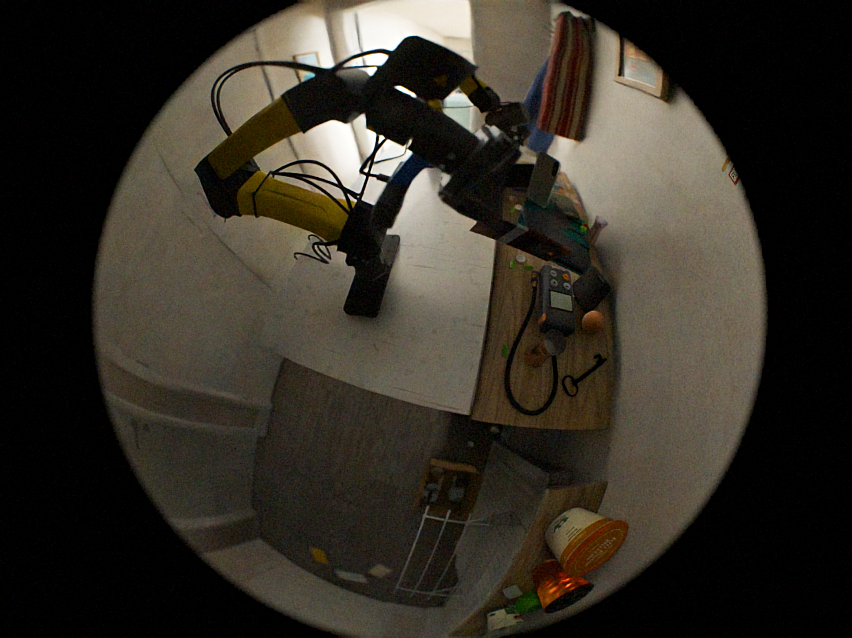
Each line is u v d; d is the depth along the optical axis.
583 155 0.498
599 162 0.403
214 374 0.675
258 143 0.135
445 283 0.400
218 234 0.607
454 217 0.480
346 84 0.093
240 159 0.146
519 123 0.364
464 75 0.095
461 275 0.406
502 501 0.479
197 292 0.555
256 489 0.800
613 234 0.392
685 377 0.133
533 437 0.652
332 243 0.289
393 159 0.657
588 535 0.104
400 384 0.326
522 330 0.369
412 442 1.014
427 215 0.489
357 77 0.101
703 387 0.087
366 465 0.958
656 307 0.236
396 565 0.606
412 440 1.019
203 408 0.564
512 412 0.321
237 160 0.145
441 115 0.141
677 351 0.165
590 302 0.382
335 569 0.529
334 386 1.168
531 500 0.326
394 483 0.908
